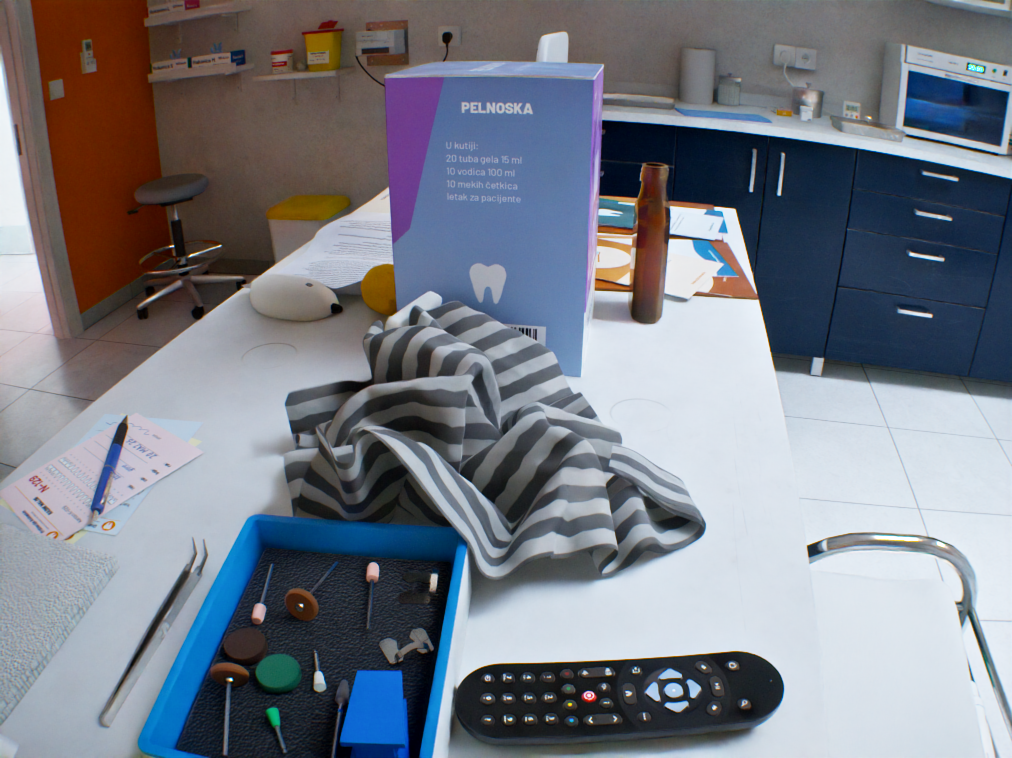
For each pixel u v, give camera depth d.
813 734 0.310
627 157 2.277
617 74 2.675
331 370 0.647
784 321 2.417
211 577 0.410
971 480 1.944
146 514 0.460
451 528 0.389
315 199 3.017
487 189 0.569
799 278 2.333
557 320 0.613
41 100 2.383
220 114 3.100
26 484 0.476
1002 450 2.081
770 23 2.434
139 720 0.311
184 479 0.497
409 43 2.782
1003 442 2.123
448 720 0.309
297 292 0.737
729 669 0.331
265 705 0.297
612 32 2.597
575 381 0.630
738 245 0.978
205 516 0.461
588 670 0.334
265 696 0.302
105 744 0.294
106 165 2.895
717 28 2.496
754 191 2.233
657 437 0.552
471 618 0.390
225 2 2.824
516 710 0.314
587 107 0.524
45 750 0.285
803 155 2.137
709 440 0.547
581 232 0.573
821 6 2.347
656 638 0.375
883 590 0.603
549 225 0.575
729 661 0.335
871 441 2.156
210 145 3.187
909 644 0.542
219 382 0.627
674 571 0.422
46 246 2.638
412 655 0.329
